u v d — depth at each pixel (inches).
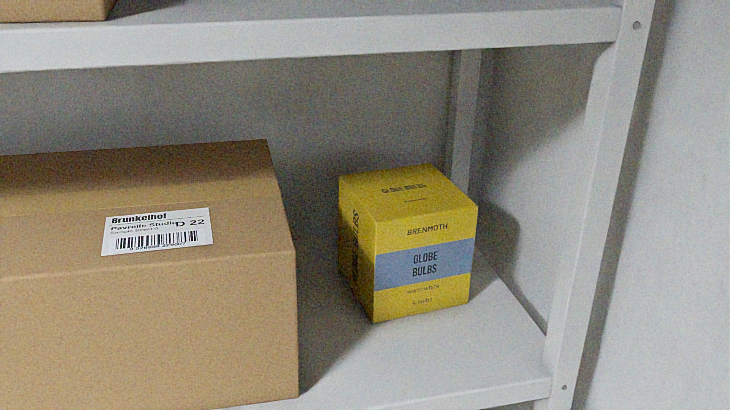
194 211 28.16
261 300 26.33
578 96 31.33
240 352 27.22
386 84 38.40
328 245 39.85
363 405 28.66
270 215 28.05
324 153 39.35
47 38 19.21
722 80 22.89
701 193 24.34
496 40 22.56
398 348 31.91
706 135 23.83
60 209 28.11
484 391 29.70
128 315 25.40
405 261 32.49
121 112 35.51
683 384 26.25
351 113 38.66
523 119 36.64
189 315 25.95
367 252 32.68
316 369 30.54
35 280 23.99
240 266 25.47
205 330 26.41
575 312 28.82
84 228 26.83
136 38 19.79
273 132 38.03
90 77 34.37
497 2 23.43
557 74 32.89
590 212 26.63
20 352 25.14
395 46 21.80
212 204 28.79
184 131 36.77
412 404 28.99
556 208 34.19
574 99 31.67
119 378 26.56
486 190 42.14
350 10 21.89
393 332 32.94
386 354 31.52
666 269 26.56
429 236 32.34
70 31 19.29
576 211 27.18
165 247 25.66
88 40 19.50
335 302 34.97
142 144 36.52
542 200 35.49
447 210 32.13
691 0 23.91
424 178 35.08
